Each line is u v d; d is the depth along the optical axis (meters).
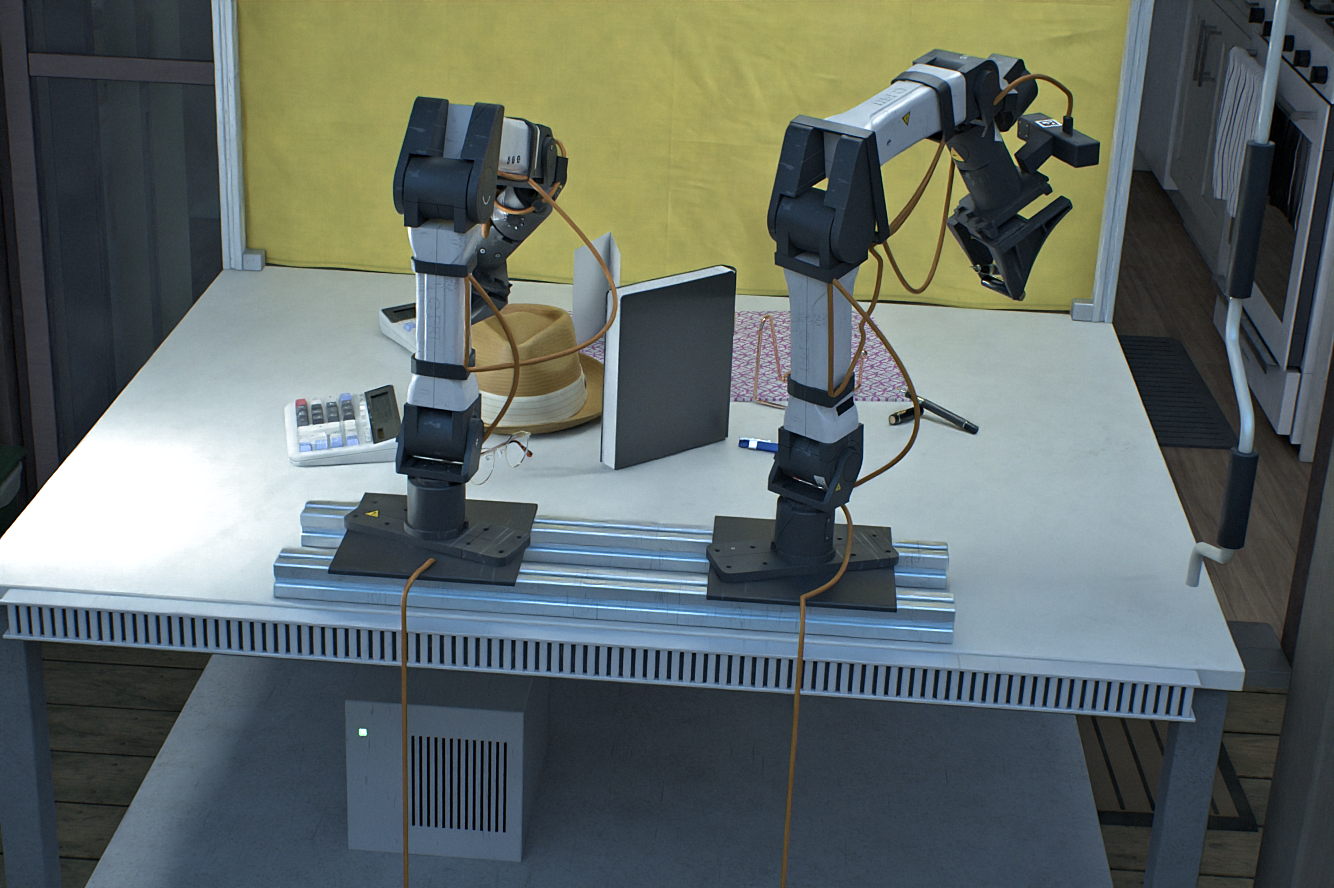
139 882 2.700
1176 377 5.172
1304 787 2.199
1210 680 2.169
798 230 2.082
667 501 2.491
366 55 3.103
